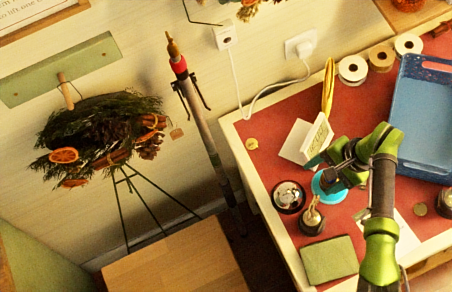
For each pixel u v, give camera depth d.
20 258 1.567
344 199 1.472
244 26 1.341
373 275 1.012
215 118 1.649
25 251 1.629
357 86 1.592
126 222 1.998
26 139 1.350
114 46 1.177
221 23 1.285
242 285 1.693
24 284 1.513
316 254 1.404
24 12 1.023
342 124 1.554
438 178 1.430
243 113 1.515
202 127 1.498
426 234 1.414
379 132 1.173
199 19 1.251
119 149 1.392
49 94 1.249
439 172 1.463
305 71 1.642
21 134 1.325
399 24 1.368
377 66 1.586
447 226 1.415
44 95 1.244
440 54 1.600
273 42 1.449
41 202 1.629
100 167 1.390
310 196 1.486
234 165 1.982
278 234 1.458
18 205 1.589
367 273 1.020
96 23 1.129
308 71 1.577
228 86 1.533
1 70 1.126
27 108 1.257
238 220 2.057
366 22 1.559
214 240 1.756
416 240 1.410
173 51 1.228
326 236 1.441
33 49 1.116
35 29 1.054
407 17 1.373
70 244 1.953
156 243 1.774
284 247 1.443
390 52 1.585
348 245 1.405
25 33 1.052
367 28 1.588
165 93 1.435
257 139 1.566
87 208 1.782
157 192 1.900
